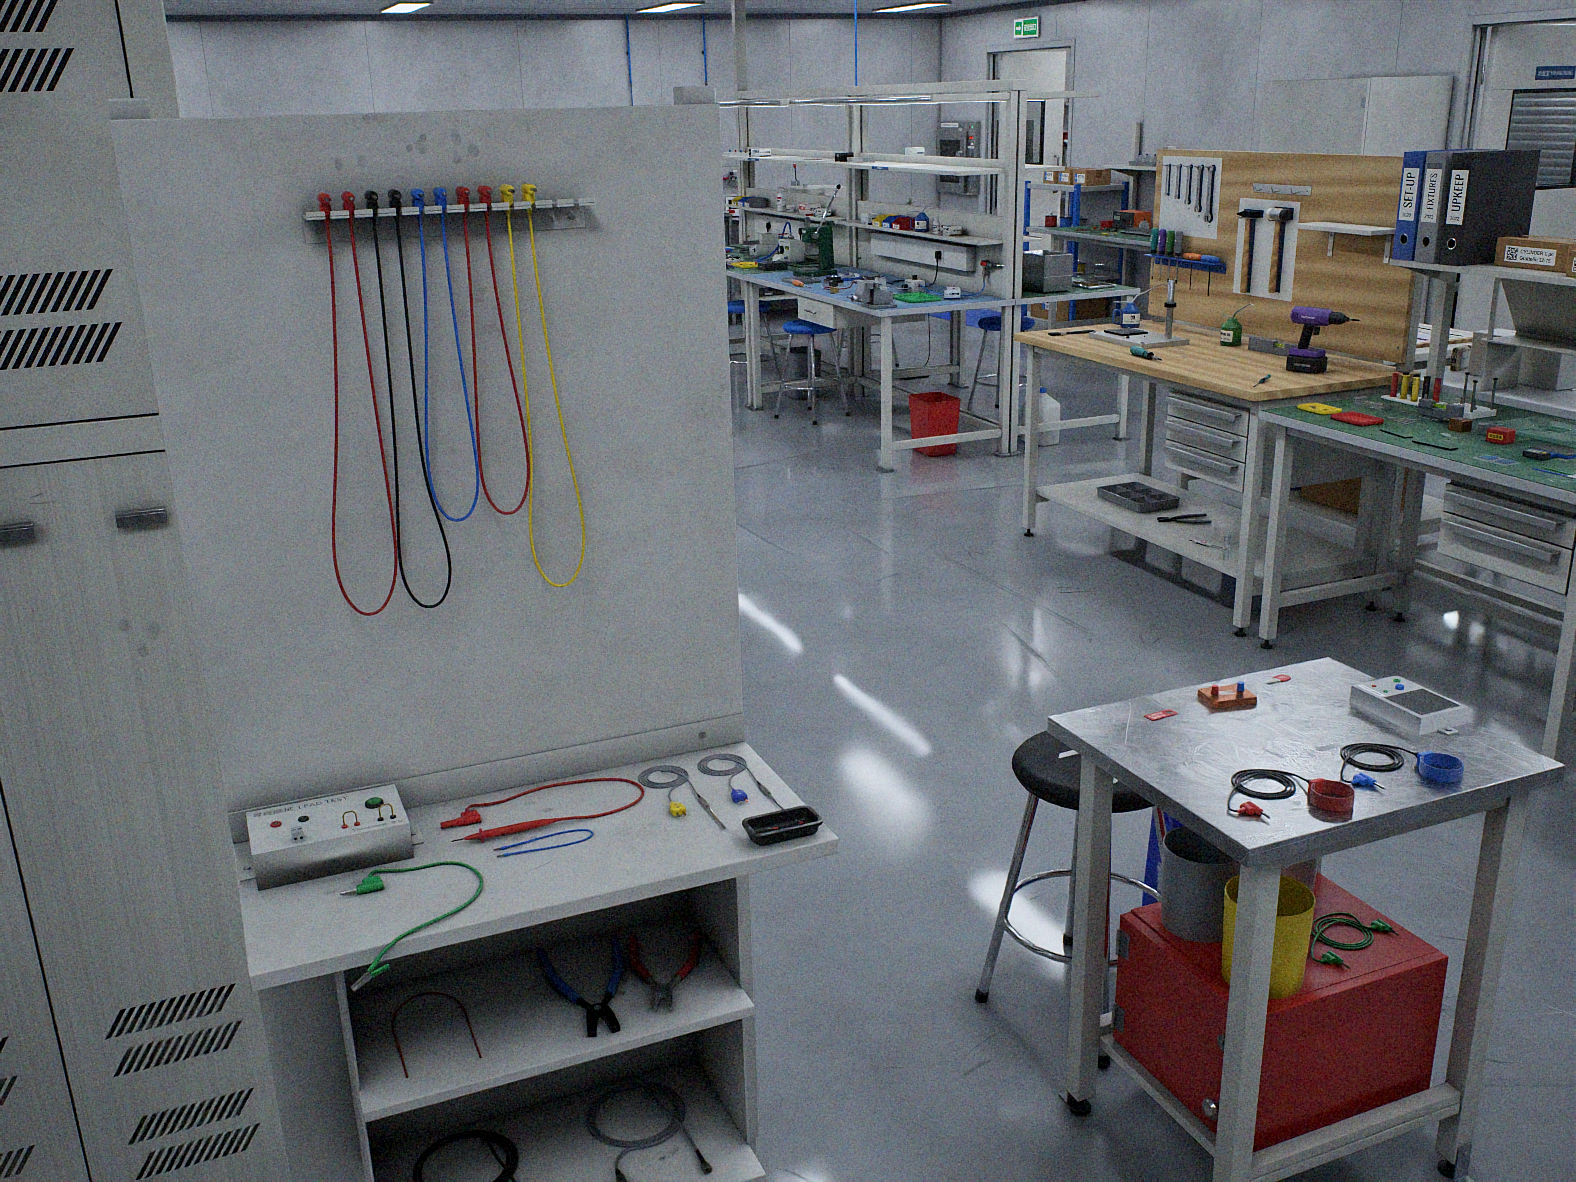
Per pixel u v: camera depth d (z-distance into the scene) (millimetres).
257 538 1598
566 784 1812
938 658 4751
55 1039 2025
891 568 5672
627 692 1836
